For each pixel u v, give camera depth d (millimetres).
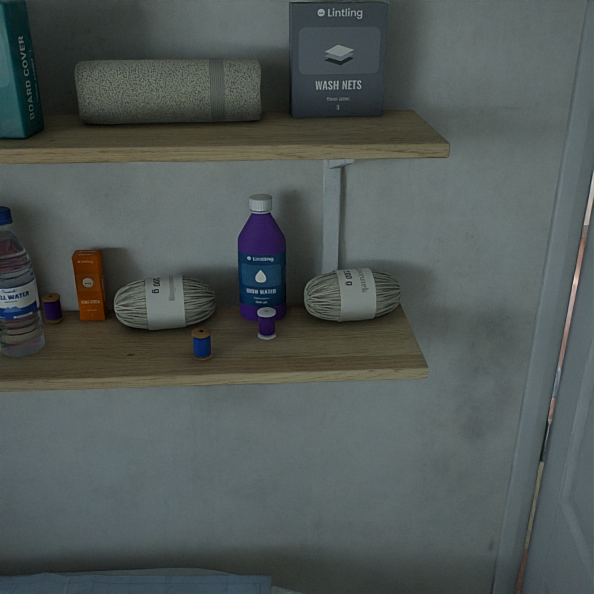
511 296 1233
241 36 1026
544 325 1245
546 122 1106
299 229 1157
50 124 974
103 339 1090
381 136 909
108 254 1157
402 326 1129
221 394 1284
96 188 1109
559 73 1075
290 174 1117
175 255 1164
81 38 1015
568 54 1063
